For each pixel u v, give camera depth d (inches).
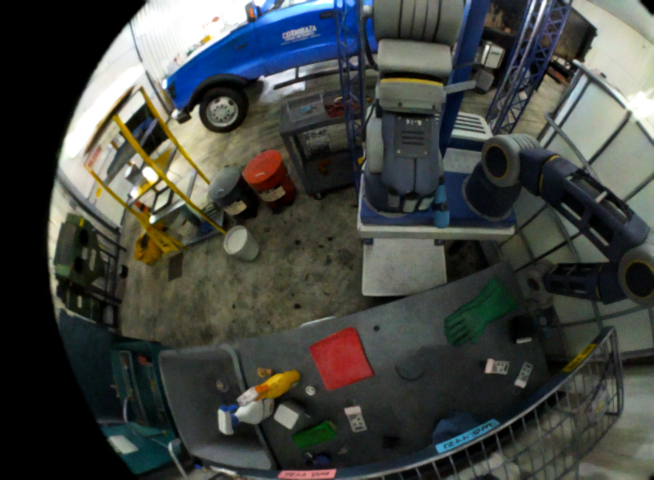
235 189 54.85
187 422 16.99
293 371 21.96
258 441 24.04
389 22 4.16
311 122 45.97
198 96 64.35
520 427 18.01
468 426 18.97
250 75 69.87
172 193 45.23
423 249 61.16
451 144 26.17
